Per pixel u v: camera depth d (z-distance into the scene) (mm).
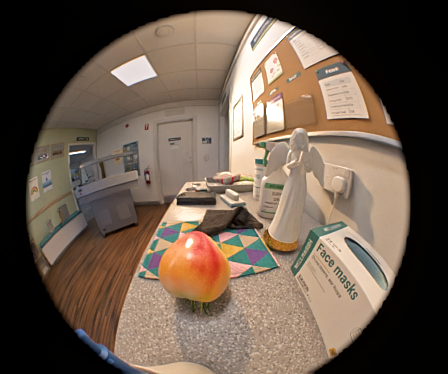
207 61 638
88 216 1801
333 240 83
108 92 516
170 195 2704
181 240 113
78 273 418
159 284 123
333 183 172
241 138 949
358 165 106
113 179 1139
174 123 2040
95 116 866
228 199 415
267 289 119
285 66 158
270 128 455
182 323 75
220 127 2100
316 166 144
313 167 148
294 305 83
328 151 200
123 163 2111
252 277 142
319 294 66
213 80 1136
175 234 236
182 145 2286
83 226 1194
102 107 773
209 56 534
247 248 198
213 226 260
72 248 669
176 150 2310
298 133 122
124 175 1259
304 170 141
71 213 984
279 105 332
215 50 419
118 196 1335
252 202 425
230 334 64
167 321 73
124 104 1140
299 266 123
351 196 144
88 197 874
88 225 1435
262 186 290
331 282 57
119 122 1609
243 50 322
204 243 112
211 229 233
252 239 222
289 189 162
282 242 176
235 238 227
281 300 97
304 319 57
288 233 171
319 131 197
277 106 348
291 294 101
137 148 2049
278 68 198
